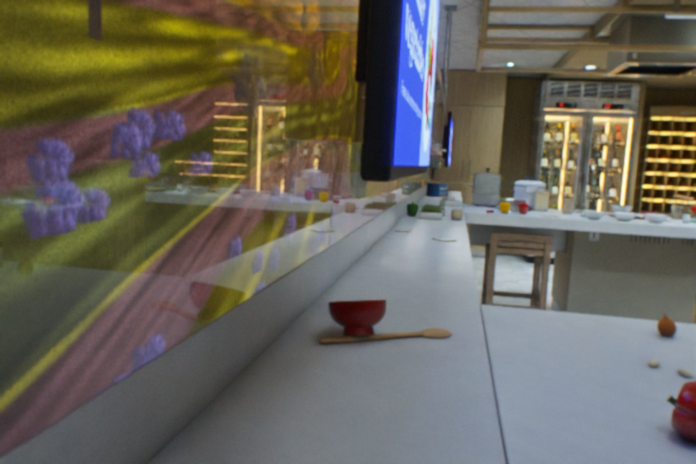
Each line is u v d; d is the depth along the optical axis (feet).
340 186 5.595
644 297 14.962
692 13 12.596
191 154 2.406
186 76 2.313
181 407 2.453
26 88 1.467
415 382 3.145
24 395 1.538
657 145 25.344
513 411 2.833
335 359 3.444
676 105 26.024
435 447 2.434
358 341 3.791
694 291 14.720
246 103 2.982
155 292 2.191
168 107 2.188
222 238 2.796
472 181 26.157
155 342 2.218
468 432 2.586
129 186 1.964
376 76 1.808
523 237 14.557
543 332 4.233
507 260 26.337
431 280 5.921
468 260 7.287
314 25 4.208
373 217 8.094
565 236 16.007
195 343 2.546
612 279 15.060
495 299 18.454
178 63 2.240
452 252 7.888
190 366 2.512
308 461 2.272
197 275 2.547
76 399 1.760
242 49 2.876
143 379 2.122
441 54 22.460
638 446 2.533
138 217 2.034
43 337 1.595
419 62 2.649
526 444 2.501
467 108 25.844
